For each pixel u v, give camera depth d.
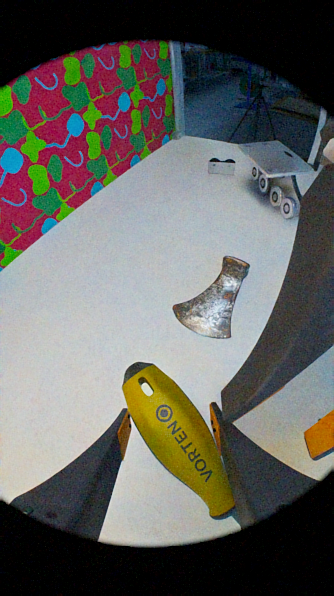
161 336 0.401
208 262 0.485
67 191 0.621
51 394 0.366
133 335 0.410
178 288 0.456
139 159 0.795
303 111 2.833
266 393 0.073
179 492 0.268
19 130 0.440
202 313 0.403
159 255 0.516
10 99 0.386
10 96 0.381
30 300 0.490
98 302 0.462
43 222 0.604
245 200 0.592
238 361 0.358
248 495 0.063
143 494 0.271
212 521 0.240
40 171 0.529
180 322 0.407
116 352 0.395
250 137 2.630
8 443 0.325
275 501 0.056
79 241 0.582
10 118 0.410
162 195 0.652
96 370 0.381
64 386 0.372
